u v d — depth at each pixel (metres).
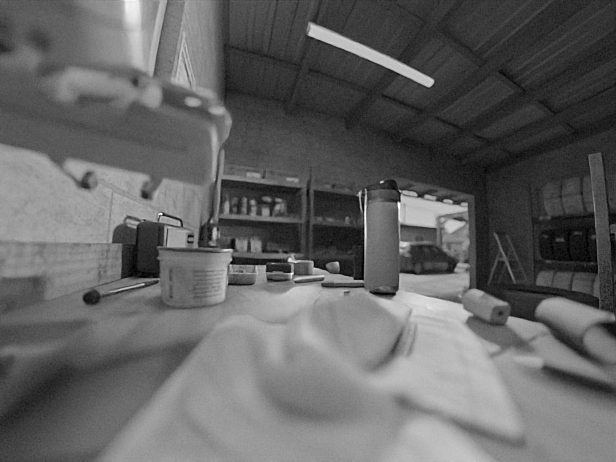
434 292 4.483
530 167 3.507
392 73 2.063
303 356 0.102
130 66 0.111
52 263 0.261
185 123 0.150
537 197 3.294
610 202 2.269
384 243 0.412
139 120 0.139
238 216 2.091
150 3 0.643
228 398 0.104
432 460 0.074
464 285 5.362
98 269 0.365
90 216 0.363
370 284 0.423
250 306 0.311
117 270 0.432
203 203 1.733
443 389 0.115
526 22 1.573
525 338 0.185
